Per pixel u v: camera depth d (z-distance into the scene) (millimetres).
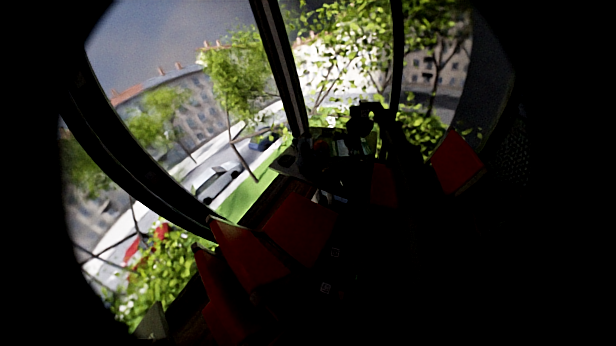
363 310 425
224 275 290
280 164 805
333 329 123
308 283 673
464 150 294
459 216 554
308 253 528
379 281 539
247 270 243
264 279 245
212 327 243
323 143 791
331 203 1188
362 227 906
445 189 379
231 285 267
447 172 391
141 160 406
